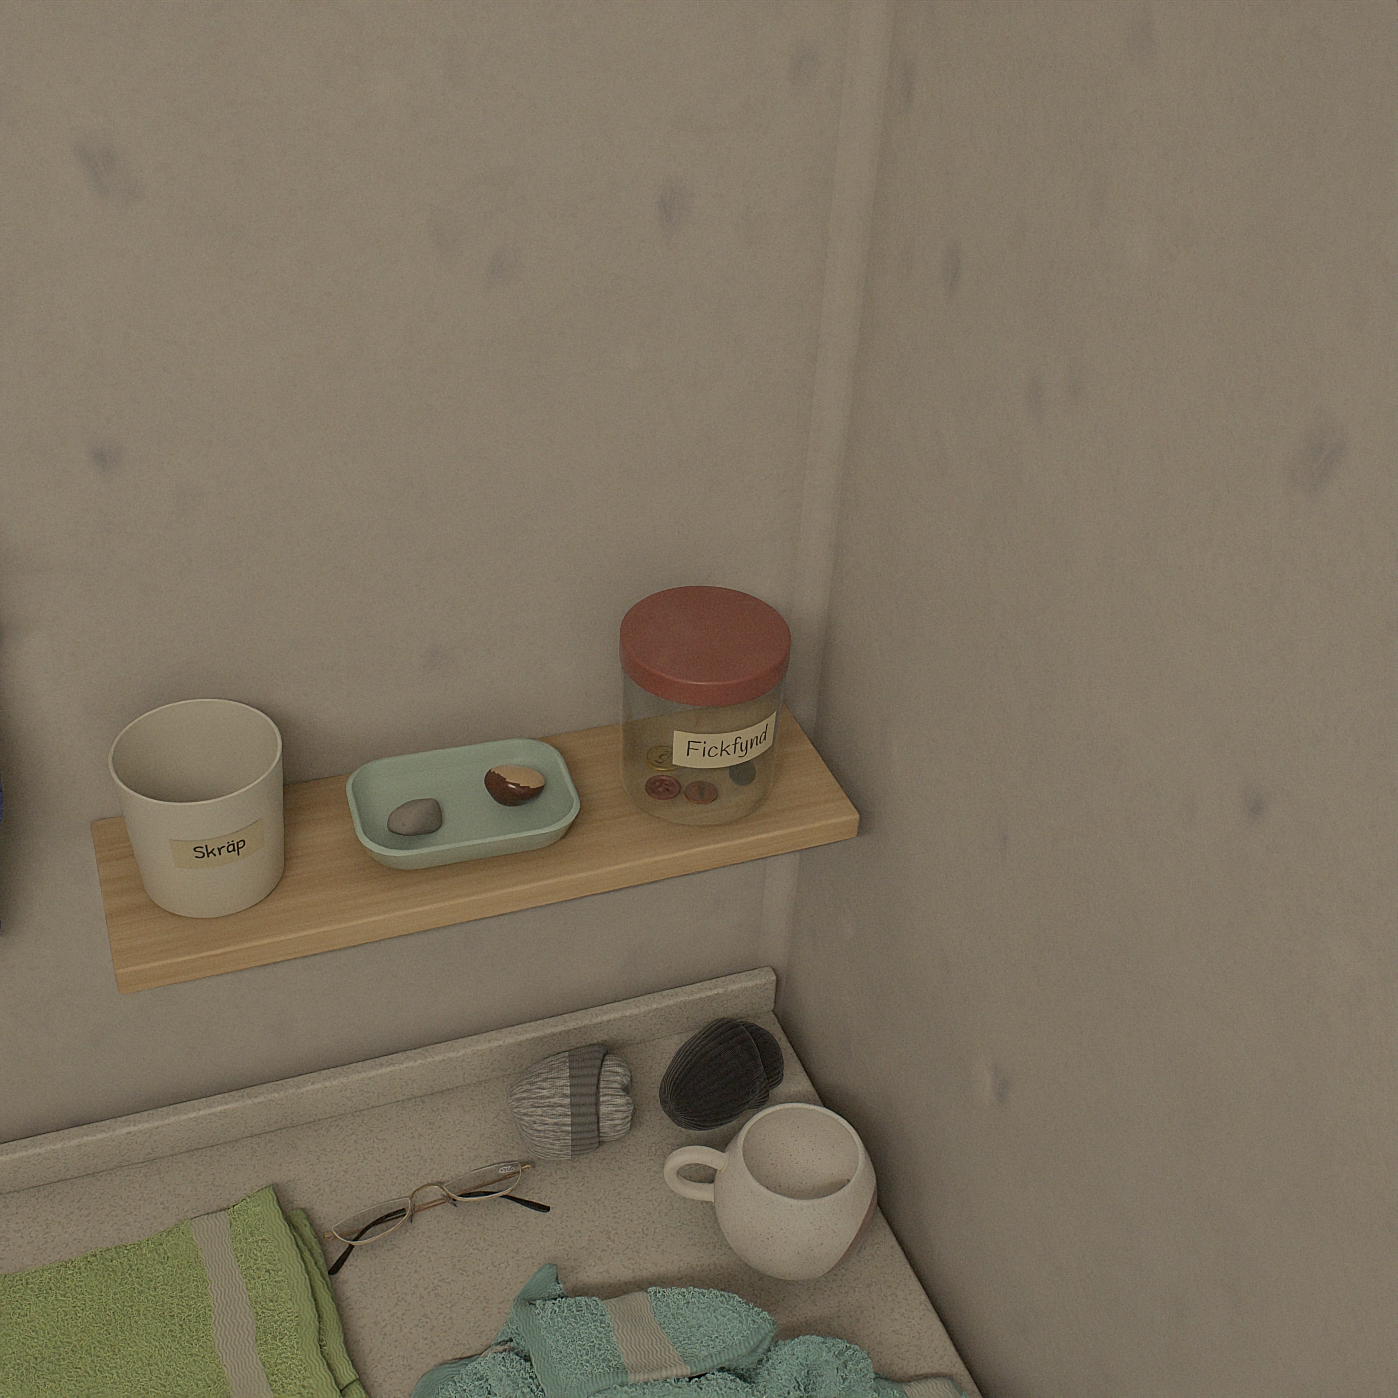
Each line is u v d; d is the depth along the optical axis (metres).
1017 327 0.820
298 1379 1.003
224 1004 1.124
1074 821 0.850
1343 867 0.665
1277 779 0.694
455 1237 1.115
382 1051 1.199
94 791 0.996
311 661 0.997
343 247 0.864
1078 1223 0.916
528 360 0.936
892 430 0.962
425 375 0.920
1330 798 0.665
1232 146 0.652
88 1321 1.026
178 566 0.933
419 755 1.032
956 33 0.824
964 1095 1.023
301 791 1.034
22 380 0.845
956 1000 1.011
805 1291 1.096
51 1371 0.999
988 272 0.836
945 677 0.954
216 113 0.805
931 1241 1.107
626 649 0.983
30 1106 1.116
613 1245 1.116
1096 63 0.723
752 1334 0.972
